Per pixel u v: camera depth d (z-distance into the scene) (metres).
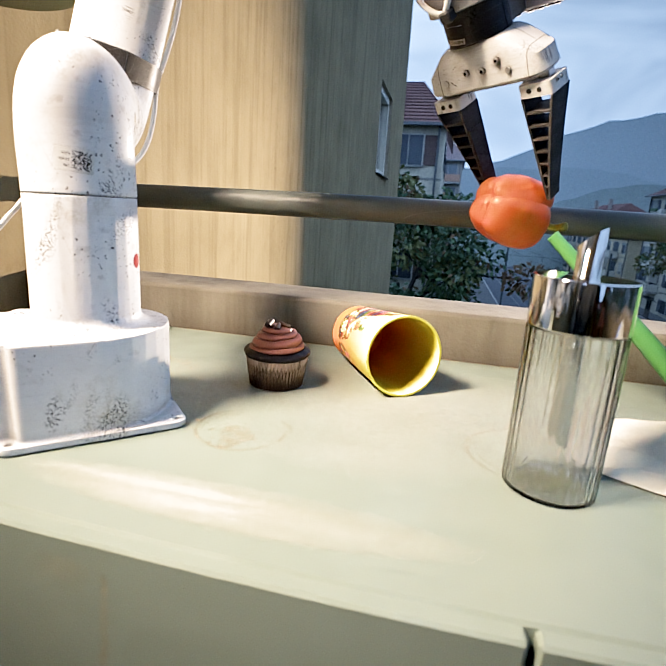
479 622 0.214
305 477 0.321
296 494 0.302
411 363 0.517
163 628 0.250
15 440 0.327
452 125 0.508
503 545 0.265
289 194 0.651
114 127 0.330
